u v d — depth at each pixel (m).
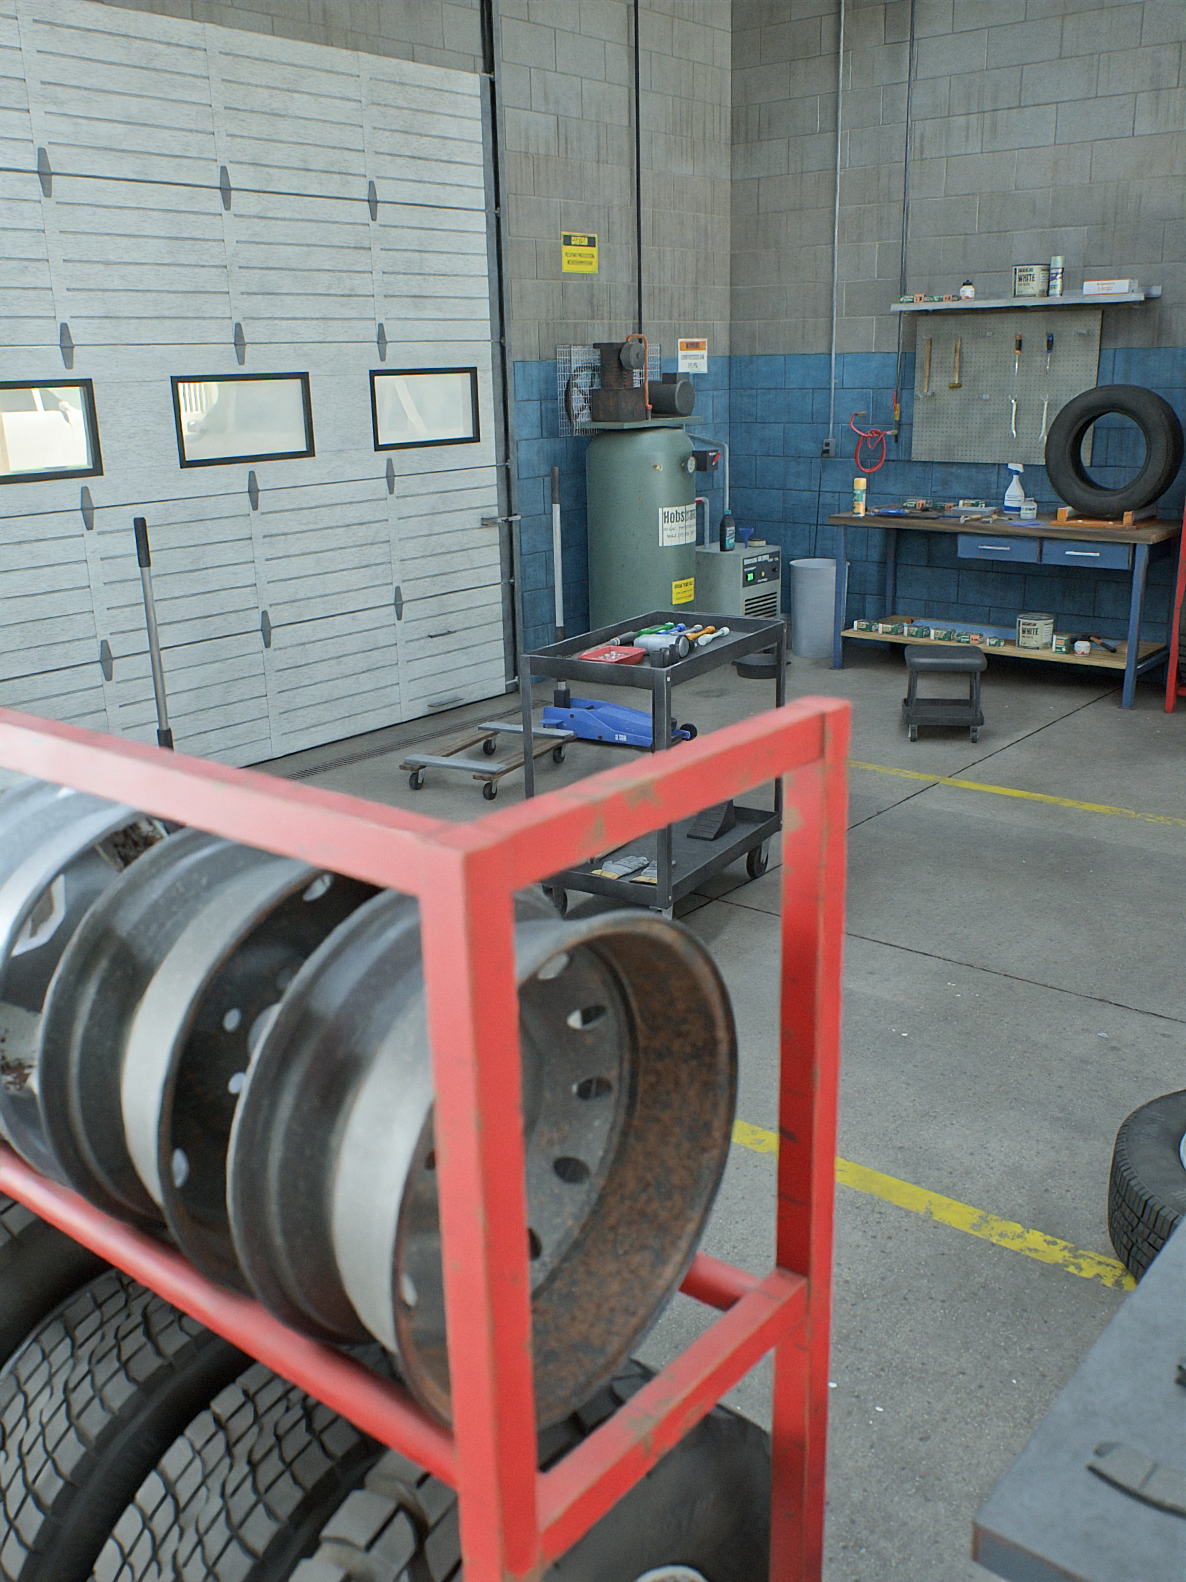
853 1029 3.858
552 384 7.685
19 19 5.090
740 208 8.604
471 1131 0.879
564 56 7.326
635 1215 1.331
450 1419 1.069
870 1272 2.842
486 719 7.258
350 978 1.121
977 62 7.510
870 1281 2.814
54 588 5.577
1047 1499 1.171
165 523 5.913
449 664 7.361
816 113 8.148
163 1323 1.597
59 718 5.691
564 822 0.894
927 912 4.644
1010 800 5.766
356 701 6.907
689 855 4.713
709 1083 1.317
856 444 8.501
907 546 8.453
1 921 1.382
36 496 5.453
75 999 1.270
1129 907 4.647
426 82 6.583
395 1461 1.301
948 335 7.952
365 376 6.602
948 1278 2.818
